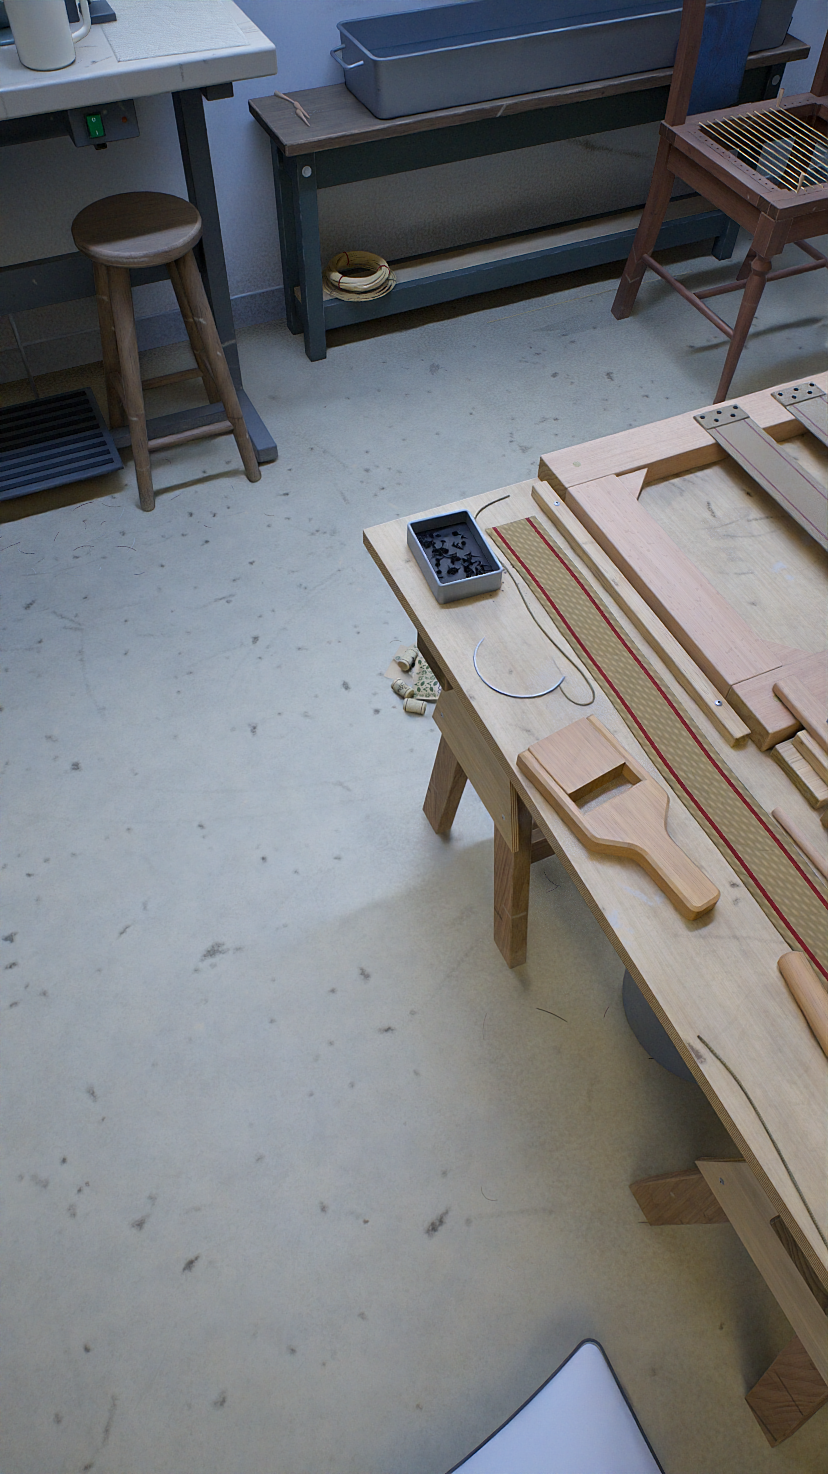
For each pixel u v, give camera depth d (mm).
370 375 2268
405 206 2328
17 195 1963
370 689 1724
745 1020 747
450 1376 1131
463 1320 1164
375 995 1397
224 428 1934
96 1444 1089
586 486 1061
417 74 1892
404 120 1941
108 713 1684
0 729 1661
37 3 1337
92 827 1552
